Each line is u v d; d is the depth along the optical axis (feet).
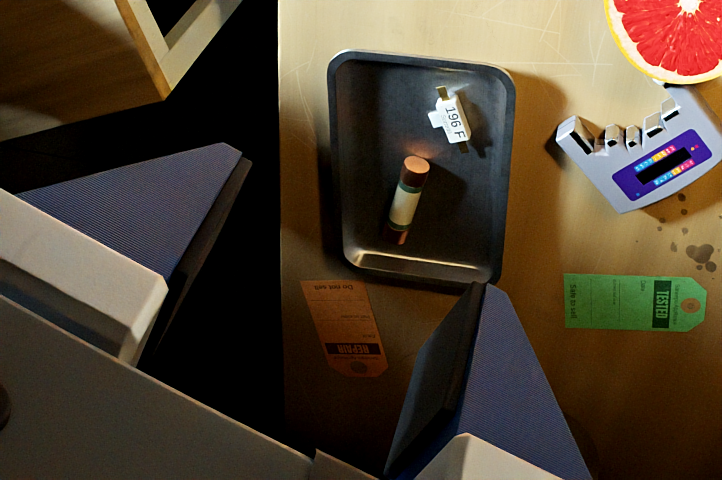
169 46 2.582
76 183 0.404
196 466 0.310
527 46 2.213
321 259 2.791
